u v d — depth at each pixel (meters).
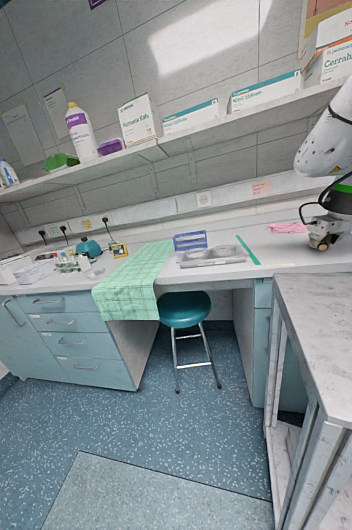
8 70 0.923
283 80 0.551
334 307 0.304
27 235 1.345
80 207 1.191
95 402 1.071
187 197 0.964
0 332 1.026
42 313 0.846
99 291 0.579
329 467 0.223
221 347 1.257
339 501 0.461
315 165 0.336
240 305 0.873
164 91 0.821
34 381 1.311
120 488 0.719
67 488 0.750
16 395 1.230
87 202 1.162
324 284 0.369
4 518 0.706
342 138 0.287
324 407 0.182
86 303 0.741
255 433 0.792
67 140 1.015
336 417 0.173
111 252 1.046
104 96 0.881
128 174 1.025
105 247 1.273
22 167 1.153
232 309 1.289
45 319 0.863
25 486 0.782
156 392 1.053
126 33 0.763
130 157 0.786
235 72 0.742
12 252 1.408
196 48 0.736
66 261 0.790
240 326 0.953
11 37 0.858
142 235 1.163
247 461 0.717
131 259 0.838
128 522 0.637
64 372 1.074
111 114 0.909
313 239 0.478
